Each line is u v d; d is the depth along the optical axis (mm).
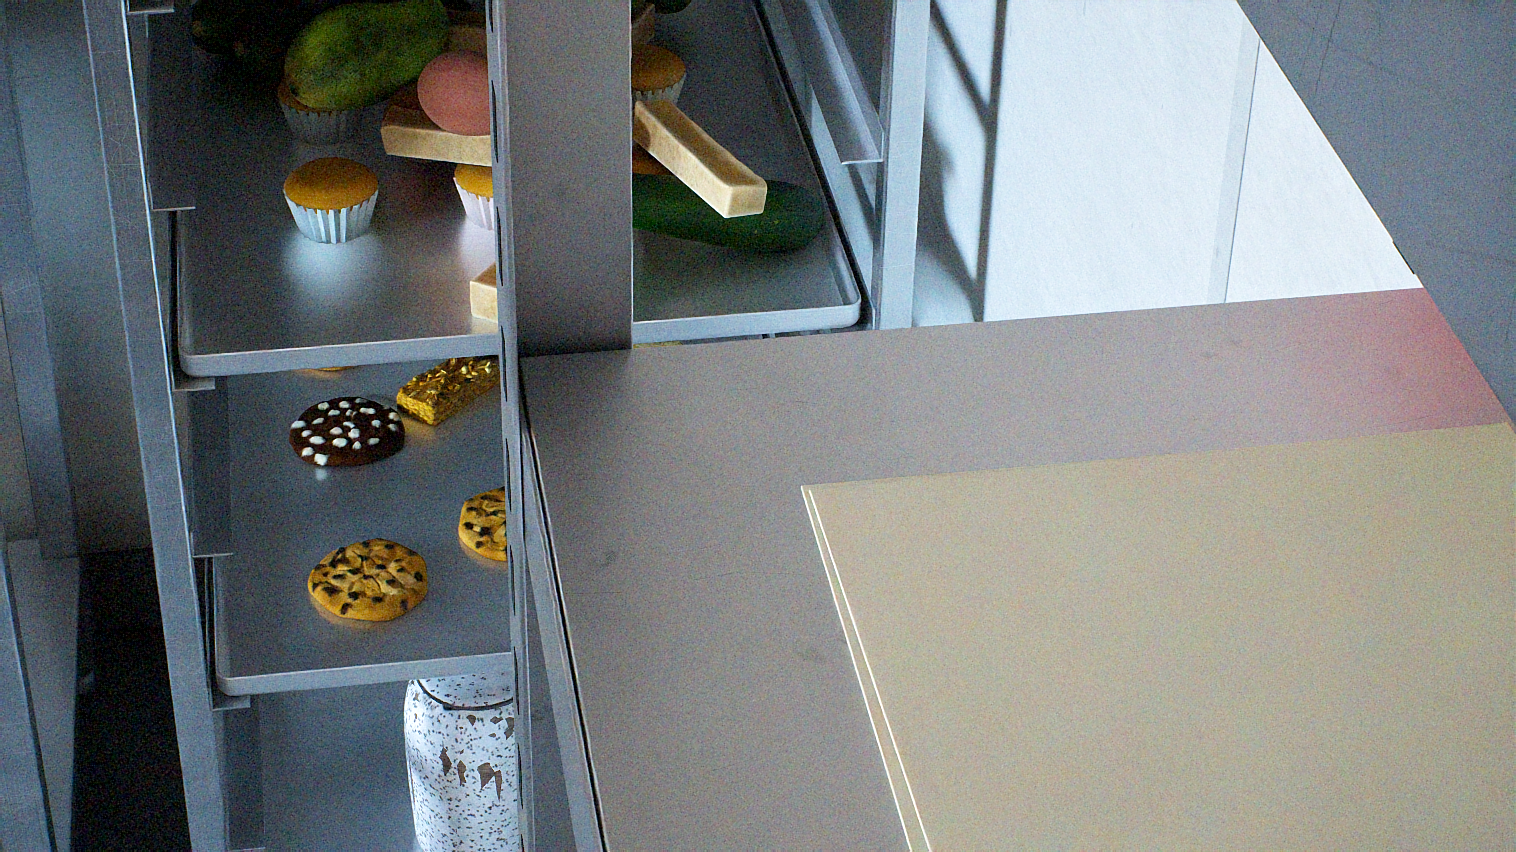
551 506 755
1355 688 698
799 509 756
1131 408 797
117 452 2728
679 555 740
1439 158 133
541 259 798
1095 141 1675
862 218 2404
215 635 2090
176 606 1991
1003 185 1906
